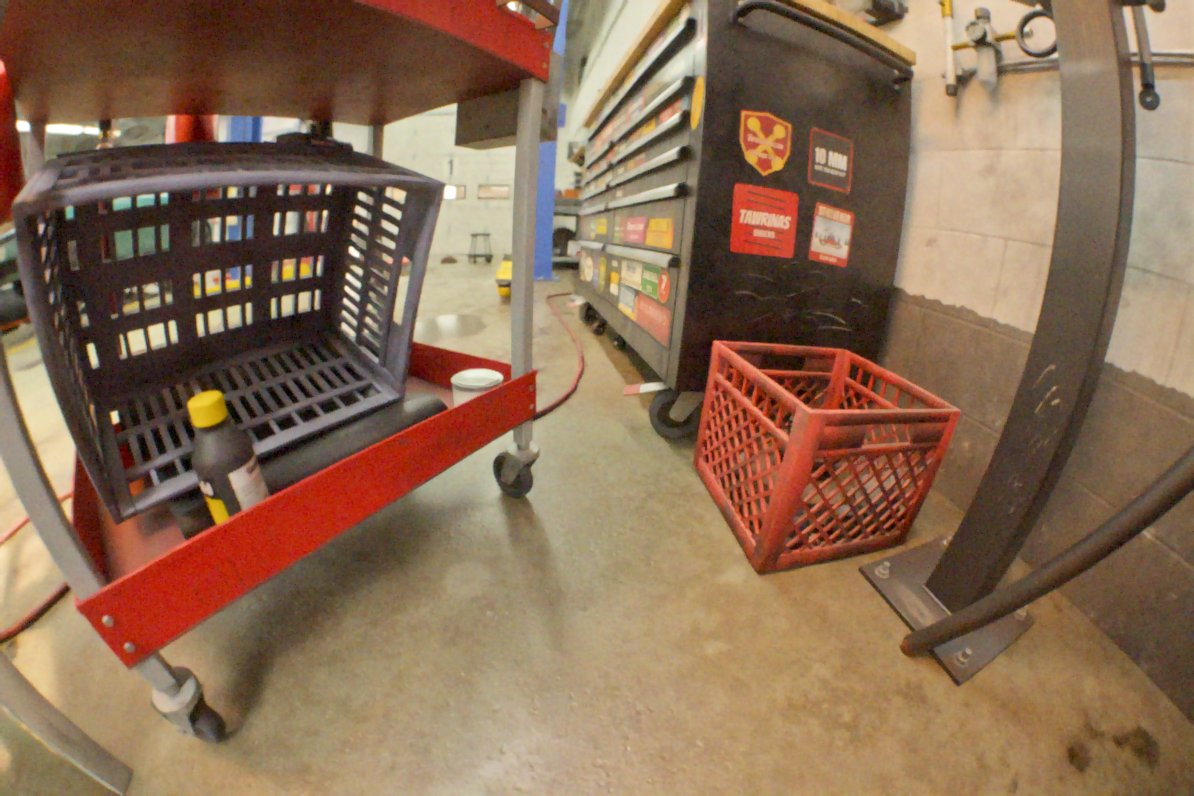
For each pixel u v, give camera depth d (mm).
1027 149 451
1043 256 478
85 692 172
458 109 548
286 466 402
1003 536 373
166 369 388
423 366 759
